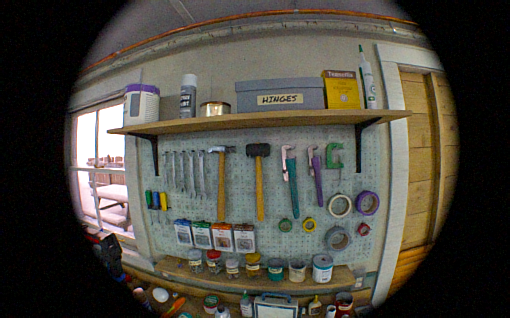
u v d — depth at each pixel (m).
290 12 0.559
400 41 0.634
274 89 0.496
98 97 0.841
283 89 0.493
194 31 0.710
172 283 0.737
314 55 0.689
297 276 0.576
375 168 0.630
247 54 0.724
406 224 0.676
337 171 0.650
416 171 0.677
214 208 0.707
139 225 0.763
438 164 0.637
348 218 0.640
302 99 0.486
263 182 0.684
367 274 0.632
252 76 0.719
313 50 0.689
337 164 0.621
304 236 0.660
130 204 0.770
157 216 0.743
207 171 0.712
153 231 0.747
